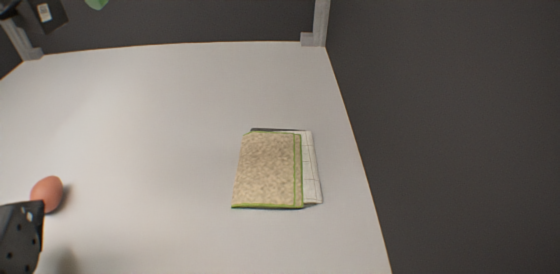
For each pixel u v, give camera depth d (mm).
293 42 951
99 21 864
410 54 352
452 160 266
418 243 327
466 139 244
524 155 173
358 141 588
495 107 204
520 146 177
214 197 500
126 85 759
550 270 148
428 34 304
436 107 296
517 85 179
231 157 570
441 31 277
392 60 411
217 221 465
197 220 465
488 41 207
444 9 267
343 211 483
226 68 820
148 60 862
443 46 276
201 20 891
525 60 170
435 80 296
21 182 499
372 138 505
